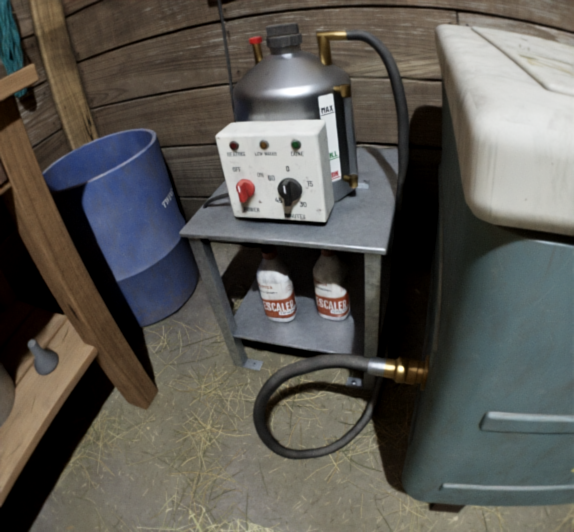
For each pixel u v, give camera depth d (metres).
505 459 0.382
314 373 0.995
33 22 0.905
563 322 0.234
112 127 1.293
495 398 0.314
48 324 0.899
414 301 1.127
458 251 0.297
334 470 0.778
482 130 0.178
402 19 0.775
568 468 0.360
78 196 0.895
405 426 0.829
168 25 0.969
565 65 0.264
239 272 1.357
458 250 0.298
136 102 1.192
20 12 0.837
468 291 0.277
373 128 1.007
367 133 1.023
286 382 0.986
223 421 0.920
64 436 0.915
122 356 0.870
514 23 0.657
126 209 0.977
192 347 1.125
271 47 0.639
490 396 0.314
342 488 0.741
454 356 0.323
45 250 0.635
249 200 0.712
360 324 0.927
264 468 0.807
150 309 1.172
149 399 0.977
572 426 0.295
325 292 0.893
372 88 0.931
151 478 0.809
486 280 0.252
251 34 0.930
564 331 0.239
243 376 1.021
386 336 0.836
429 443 0.427
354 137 0.738
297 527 0.684
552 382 0.276
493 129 0.173
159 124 1.225
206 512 0.733
